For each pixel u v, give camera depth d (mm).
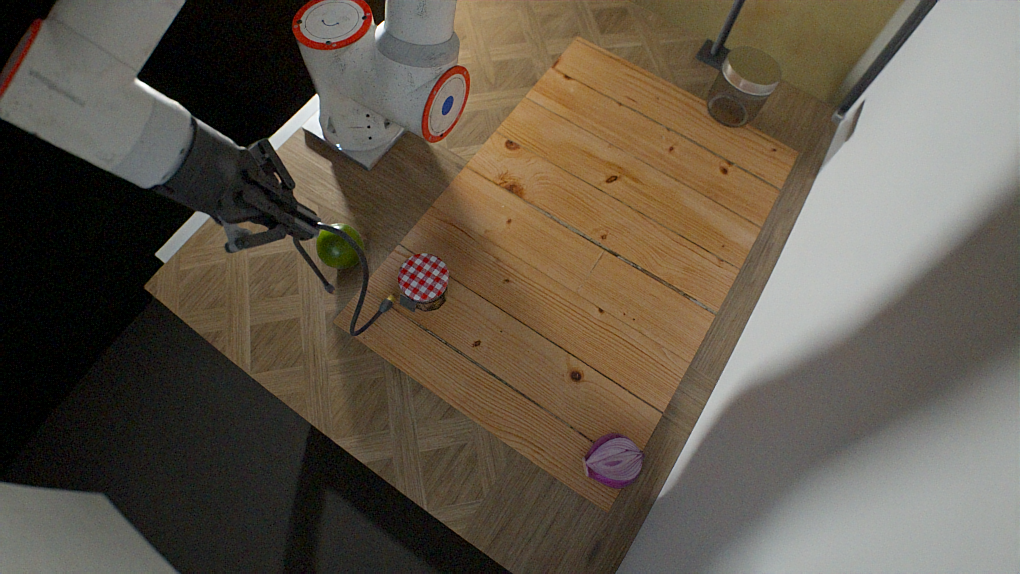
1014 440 206
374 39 718
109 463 1522
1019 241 276
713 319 811
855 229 580
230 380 1641
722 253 856
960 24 564
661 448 737
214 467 1537
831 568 283
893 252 449
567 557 679
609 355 783
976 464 223
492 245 848
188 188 442
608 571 673
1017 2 409
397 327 789
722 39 979
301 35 716
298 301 803
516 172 903
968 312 295
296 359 768
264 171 547
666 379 772
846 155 801
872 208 562
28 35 326
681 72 1011
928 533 227
